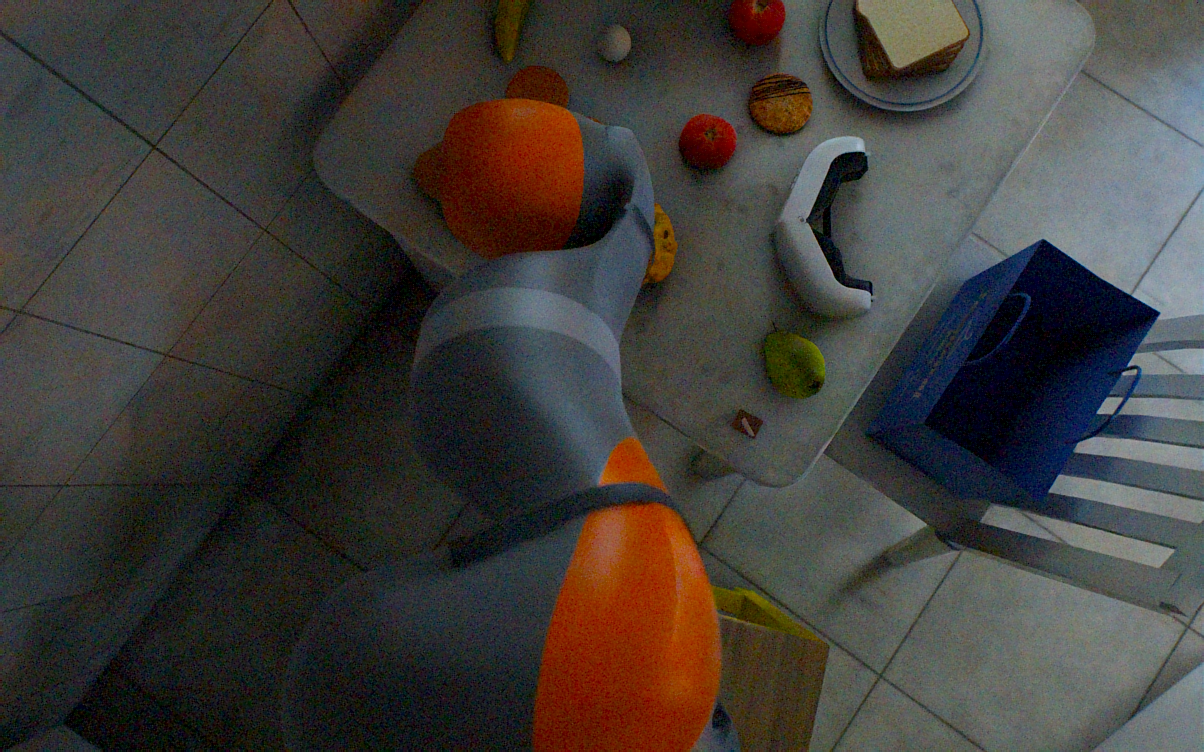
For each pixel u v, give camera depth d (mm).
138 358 1134
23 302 888
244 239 1178
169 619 1733
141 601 1666
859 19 1094
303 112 1113
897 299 1085
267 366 1498
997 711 1713
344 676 433
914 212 1098
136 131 876
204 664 1723
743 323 1082
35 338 937
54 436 1080
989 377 1342
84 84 784
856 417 1339
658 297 1086
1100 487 1763
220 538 1751
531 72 1106
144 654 1725
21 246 839
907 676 1720
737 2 1077
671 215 1098
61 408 1056
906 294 1086
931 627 1731
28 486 1100
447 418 540
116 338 1064
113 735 1708
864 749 1704
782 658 1152
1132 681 1720
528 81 1104
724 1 1131
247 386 1478
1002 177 1104
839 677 1720
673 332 1081
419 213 1098
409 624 434
